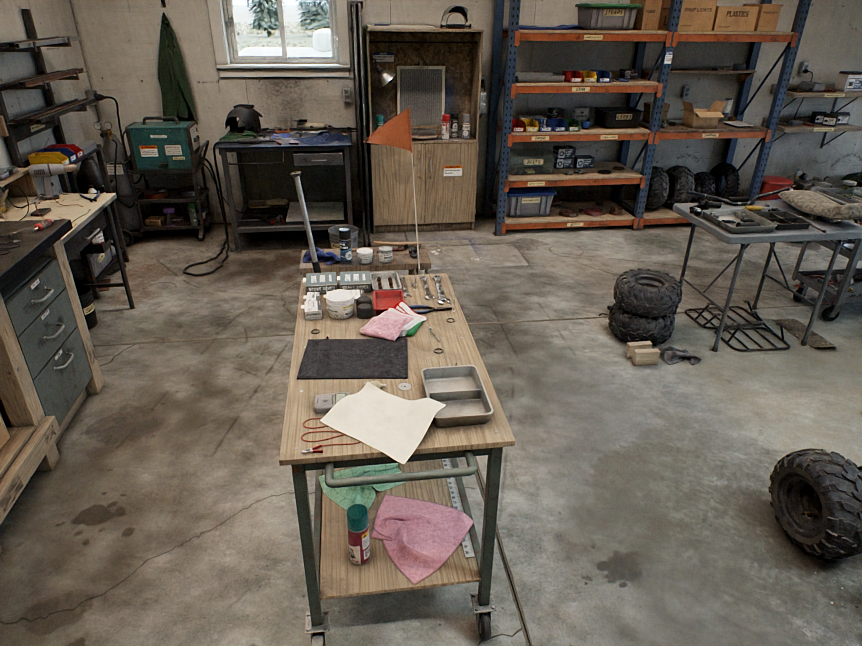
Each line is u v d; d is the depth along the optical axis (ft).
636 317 11.520
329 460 4.877
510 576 6.948
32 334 8.119
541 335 12.074
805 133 19.222
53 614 6.456
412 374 5.945
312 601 5.754
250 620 6.419
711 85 18.069
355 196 18.136
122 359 11.089
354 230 15.620
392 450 4.924
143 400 9.951
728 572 7.032
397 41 15.425
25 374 7.887
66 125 14.267
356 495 6.891
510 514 7.801
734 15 15.826
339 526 6.555
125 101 16.055
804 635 6.333
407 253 11.534
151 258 15.492
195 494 8.059
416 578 5.960
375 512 6.741
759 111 18.663
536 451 8.915
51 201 11.413
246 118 15.697
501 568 7.049
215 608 6.542
